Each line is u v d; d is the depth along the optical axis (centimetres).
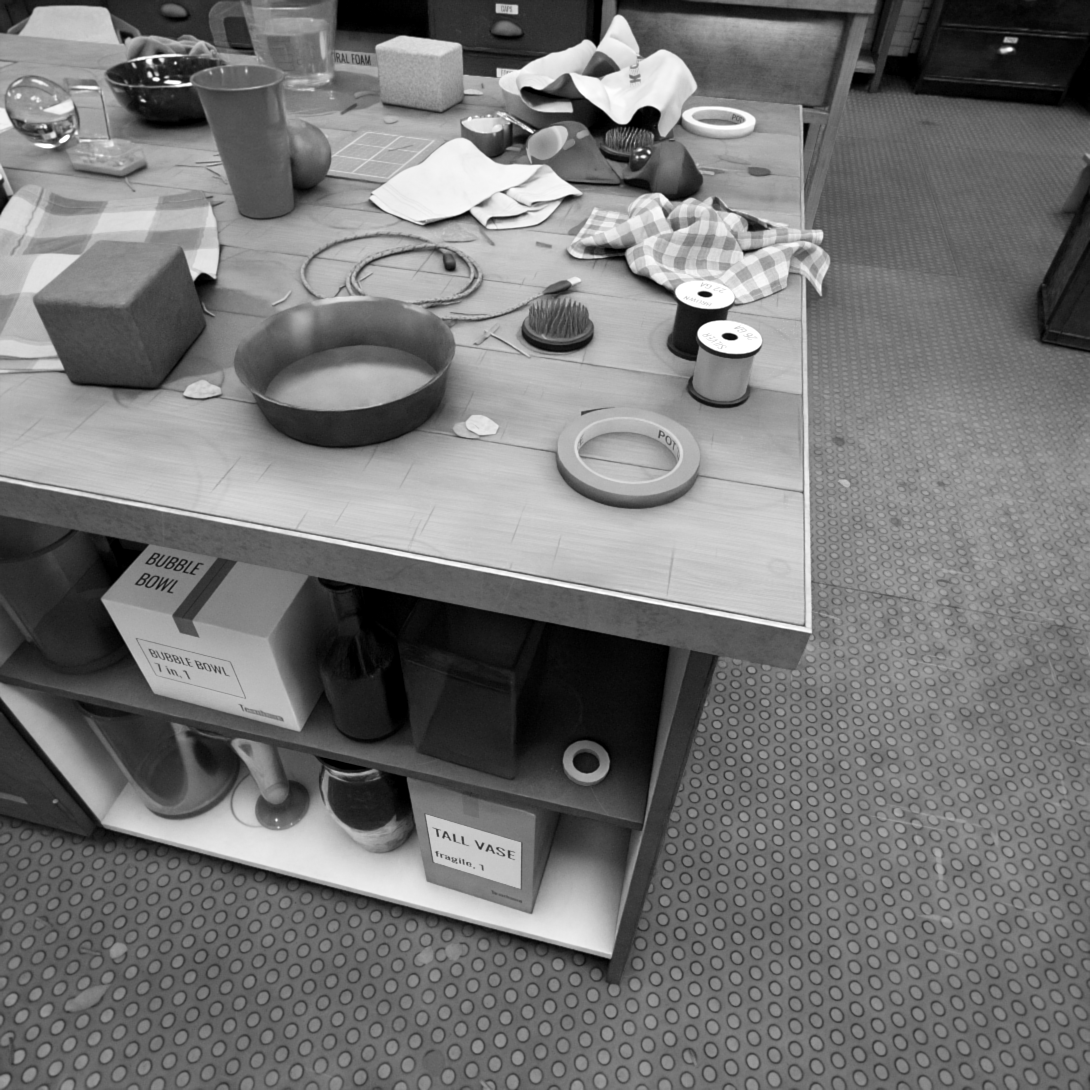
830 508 191.4
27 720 100.4
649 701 92.9
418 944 118.4
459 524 53.2
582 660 97.0
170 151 103.1
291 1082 105.6
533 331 69.6
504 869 102.2
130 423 60.5
